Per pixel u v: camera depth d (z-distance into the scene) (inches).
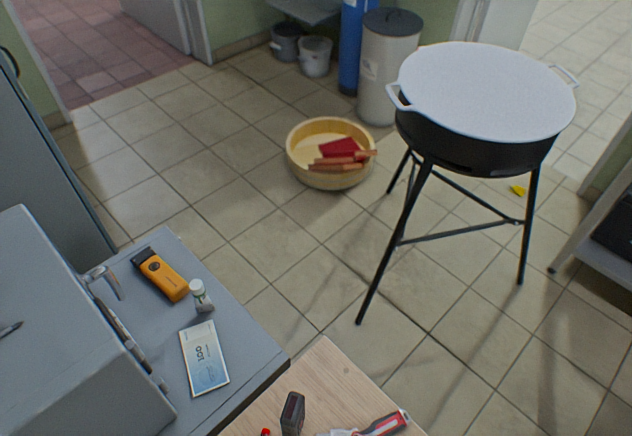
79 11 128.43
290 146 87.13
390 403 29.77
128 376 22.52
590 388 60.52
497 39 103.38
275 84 107.75
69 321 21.86
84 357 20.71
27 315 21.96
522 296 70.05
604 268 65.27
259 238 75.12
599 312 68.80
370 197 83.21
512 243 77.39
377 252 74.45
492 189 86.50
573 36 134.54
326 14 99.02
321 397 29.80
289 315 65.57
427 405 57.80
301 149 90.78
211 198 80.83
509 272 73.10
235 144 91.59
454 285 70.77
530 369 61.90
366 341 63.43
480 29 91.55
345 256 73.52
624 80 118.07
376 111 95.16
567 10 147.69
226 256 72.21
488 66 50.64
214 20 105.68
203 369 31.98
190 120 96.26
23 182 43.59
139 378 23.41
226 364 32.53
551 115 44.20
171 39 115.88
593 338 65.70
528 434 56.03
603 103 109.80
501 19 97.91
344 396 29.92
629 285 63.76
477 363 62.08
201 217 77.61
